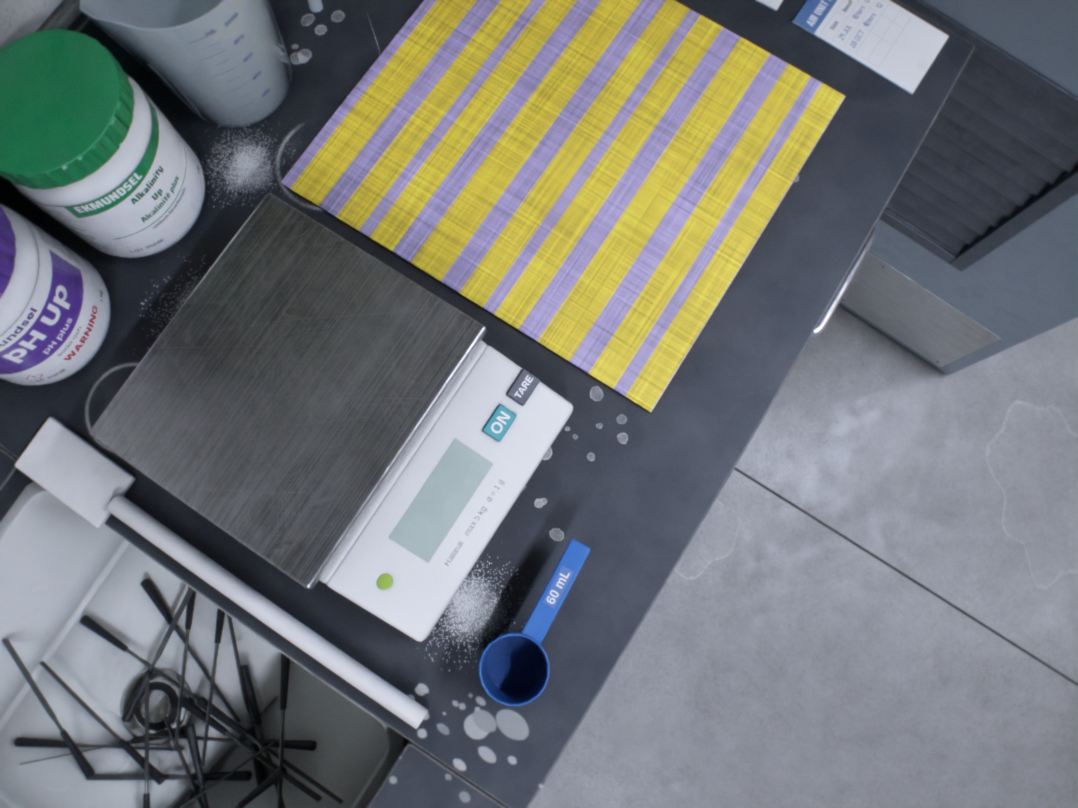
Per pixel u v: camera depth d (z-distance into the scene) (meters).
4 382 0.613
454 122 0.655
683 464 0.603
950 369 1.508
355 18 0.679
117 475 0.592
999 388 1.540
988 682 1.429
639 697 1.424
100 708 0.783
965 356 1.437
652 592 0.584
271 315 0.554
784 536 1.482
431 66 0.666
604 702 1.422
